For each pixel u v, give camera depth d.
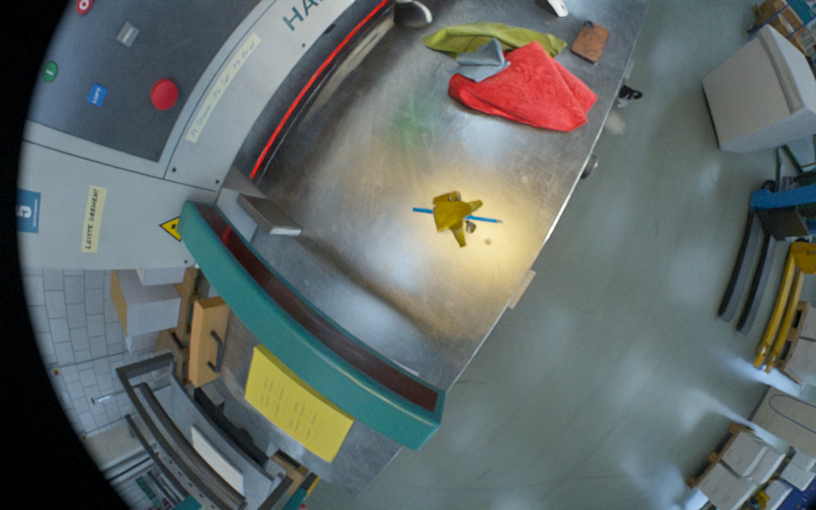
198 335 0.359
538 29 0.532
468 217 0.474
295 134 0.511
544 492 1.139
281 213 0.471
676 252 1.337
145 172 0.180
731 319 1.187
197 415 0.411
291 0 0.270
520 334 1.308
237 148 0.347
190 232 0.260
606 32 0.520
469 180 0.490
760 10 1.529
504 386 1.271
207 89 0.232
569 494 1.124
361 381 0.240
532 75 0.461
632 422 1.201
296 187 0.496
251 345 0.453
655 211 1.370
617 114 1.445
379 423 0.230
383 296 0.467
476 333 0.457
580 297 1.324
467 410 1.254
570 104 0.476
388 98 0.514
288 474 1.027
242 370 0.444
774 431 0.694
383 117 0.509
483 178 0.490
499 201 0.485
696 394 1.196
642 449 1.157
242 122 0.330
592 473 1.149
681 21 1.570
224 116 0.288
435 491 1.158
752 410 1.100
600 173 1.402
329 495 1.126
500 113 0.488
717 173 1.392
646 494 1.062
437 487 1.165
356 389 0.236
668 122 1.438
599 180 1.397
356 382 0.237
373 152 0.500
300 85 0.527
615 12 0.543
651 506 1.020
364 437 0.427
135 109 0.128
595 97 0.494
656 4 1.591
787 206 0.970
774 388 1.012
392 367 0.297
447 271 0.471
